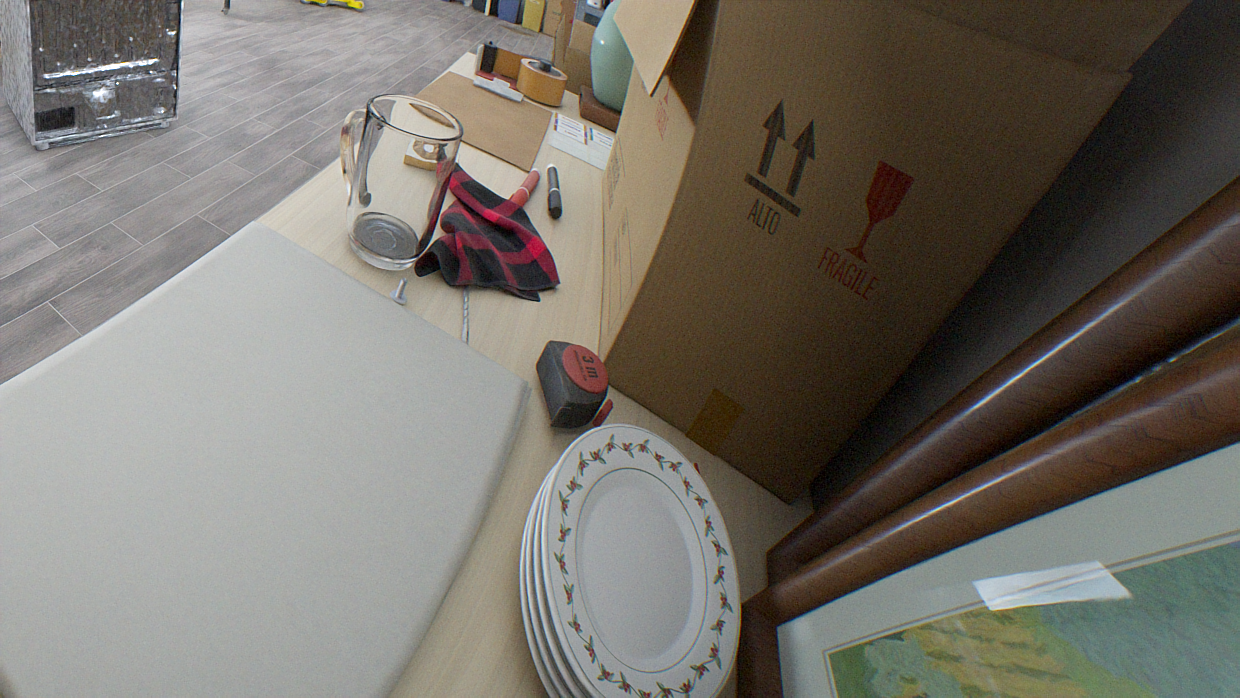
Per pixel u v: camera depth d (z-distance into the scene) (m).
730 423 0.136
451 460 0.248
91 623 0.210
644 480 0.158
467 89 0.784
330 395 0.309
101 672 0.189
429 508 0.227
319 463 0.269
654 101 0.298
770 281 0.113
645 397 0.224
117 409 0.320
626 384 0.243
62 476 0.282
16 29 2.366
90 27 2.266
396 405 0.292
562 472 0.189
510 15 4.718
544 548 0.158
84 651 0.199
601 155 0.562
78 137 2.536
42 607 0.218
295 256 0.433
